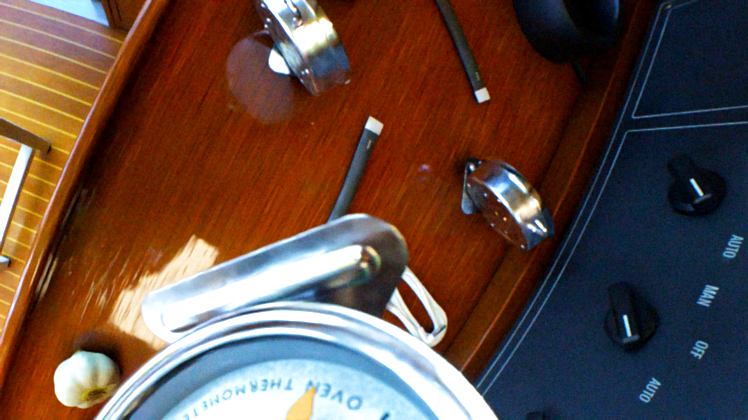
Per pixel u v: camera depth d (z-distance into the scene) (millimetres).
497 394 198
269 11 129
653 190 108
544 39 137
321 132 199
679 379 84
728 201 65
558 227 177
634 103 117
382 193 210
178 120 203
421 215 212
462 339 234
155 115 203
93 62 906
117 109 196
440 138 190
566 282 166
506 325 209
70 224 231
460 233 214
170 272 240
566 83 155
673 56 85
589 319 143
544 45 141
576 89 155
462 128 185
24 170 913
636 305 111
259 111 198
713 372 68
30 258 221
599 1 107
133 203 225
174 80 194
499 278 214
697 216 82
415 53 170
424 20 160
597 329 137
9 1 829
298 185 213
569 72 151
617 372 118
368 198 212
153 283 244
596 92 139
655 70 99
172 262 238
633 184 121
